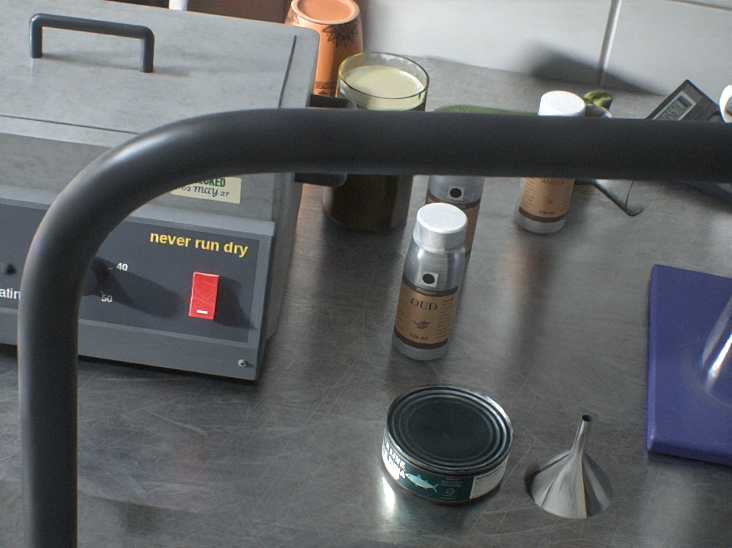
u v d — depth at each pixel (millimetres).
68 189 732
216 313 1097
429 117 733
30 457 817
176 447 1079
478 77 1507
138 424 1092
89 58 1146
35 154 1074
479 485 1058
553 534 1053
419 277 1133
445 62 1523
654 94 1521
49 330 764
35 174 1084
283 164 723
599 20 1484
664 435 1120
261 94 1131
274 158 720
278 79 1150
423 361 1177
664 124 752
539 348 1203
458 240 1118
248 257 1083
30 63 1132
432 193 1229
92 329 1108
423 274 1128
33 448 812
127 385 1121
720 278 1274
